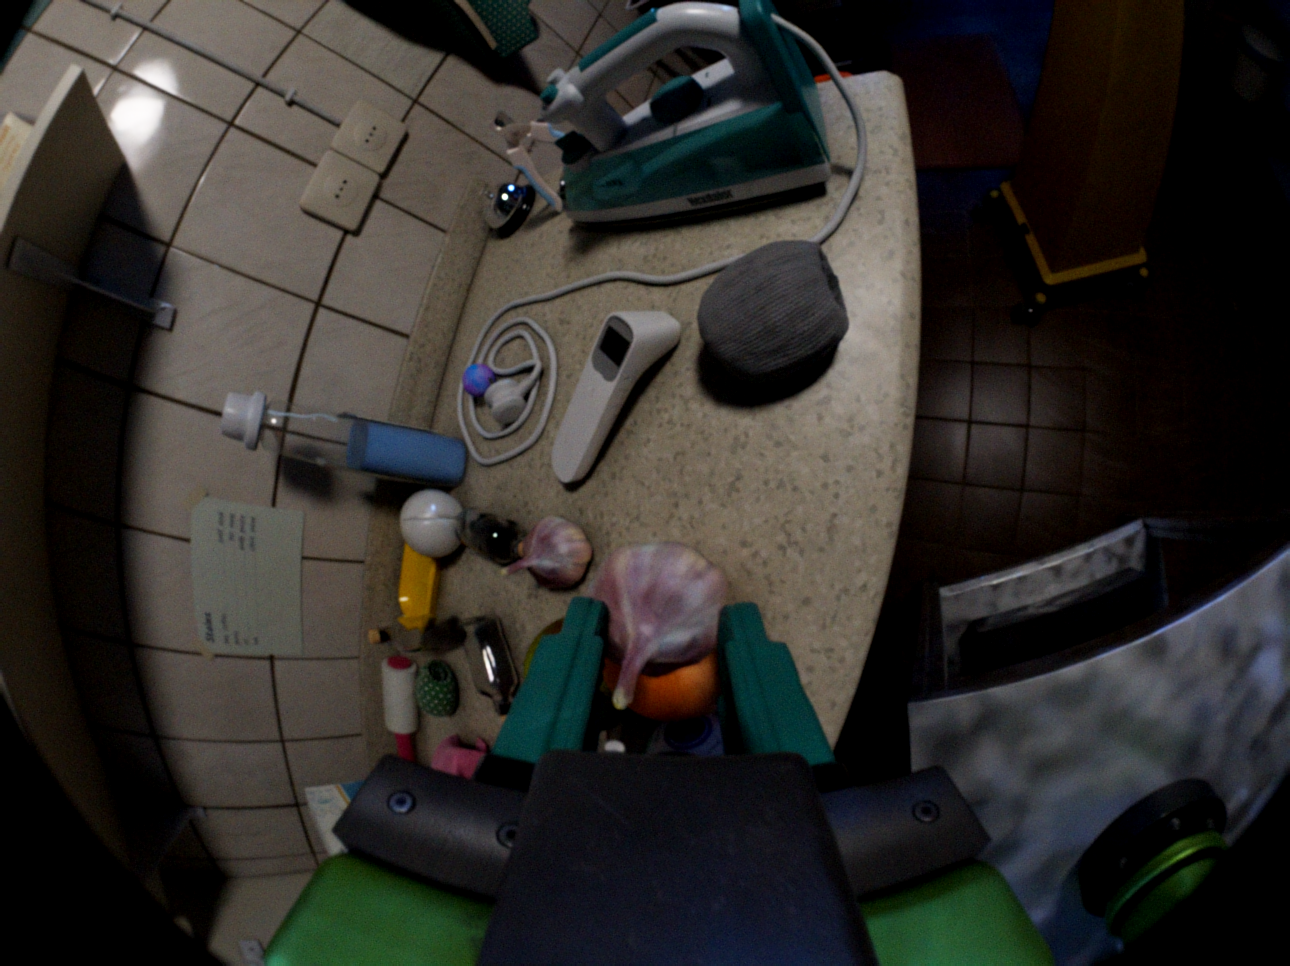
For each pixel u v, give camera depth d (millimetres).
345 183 386
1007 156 892
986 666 502
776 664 88
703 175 318
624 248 362
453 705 330
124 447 188
